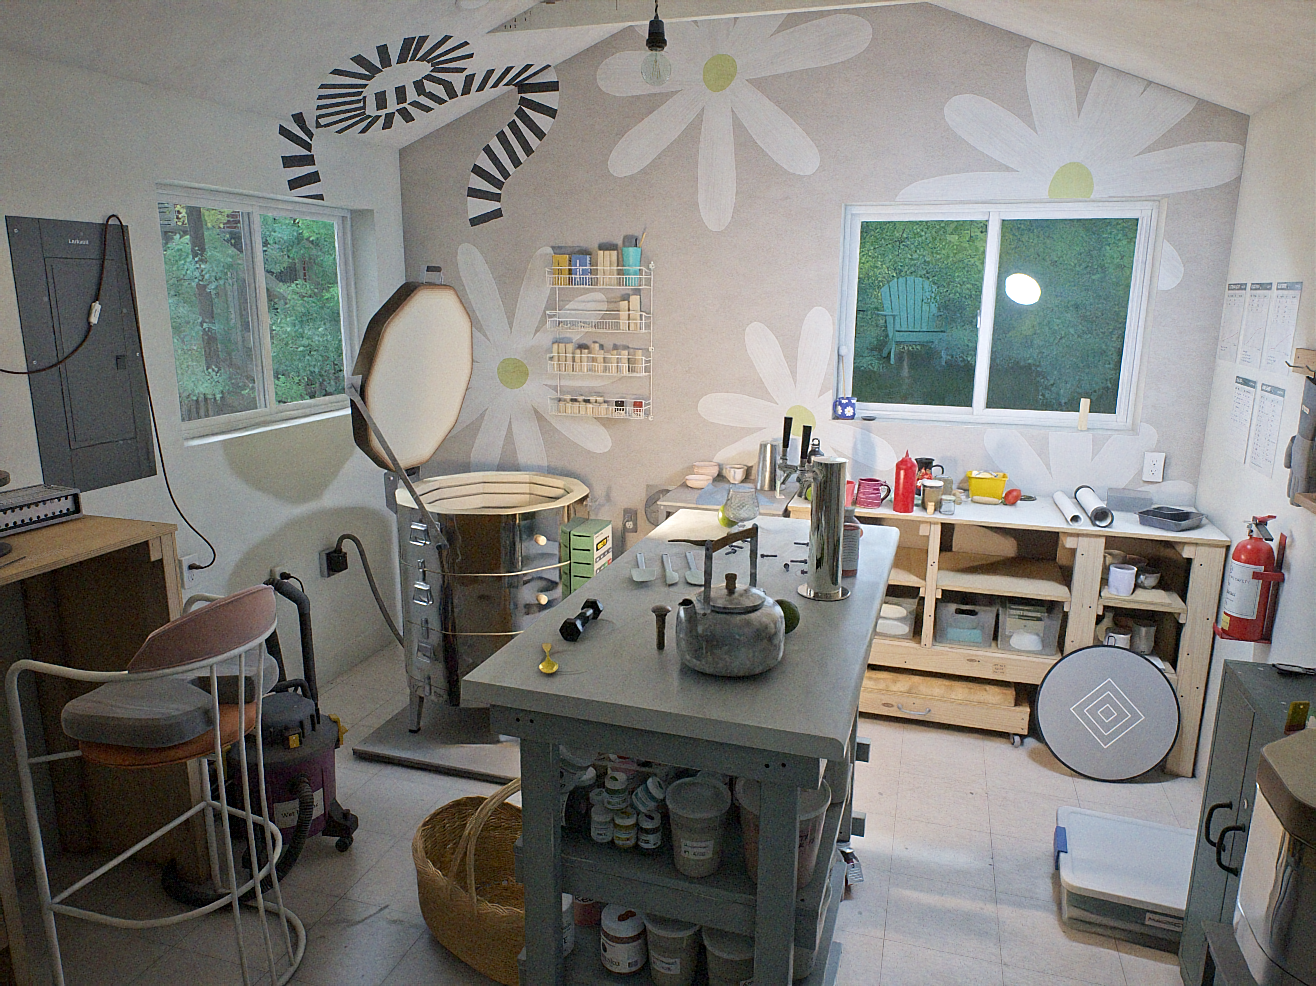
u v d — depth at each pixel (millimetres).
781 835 1490
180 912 2531
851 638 1766
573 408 4126
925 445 3799
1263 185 3036
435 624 3210
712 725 1434
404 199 4273
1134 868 2533
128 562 2514
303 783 2639
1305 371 2527
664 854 1690
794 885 1511
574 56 3896
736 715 1443
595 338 4134
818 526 1967
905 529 3887
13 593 2592
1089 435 3603
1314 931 1398
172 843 2696
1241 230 3229
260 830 2668
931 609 3436
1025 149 3460
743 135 3757
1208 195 3316
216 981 2282
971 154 3519
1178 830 2706
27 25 2400
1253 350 3009
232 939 2428
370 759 3357
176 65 2848
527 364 4261
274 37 2896
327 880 2673
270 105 3338
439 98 3826
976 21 3420
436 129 4152
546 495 3717
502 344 4278
